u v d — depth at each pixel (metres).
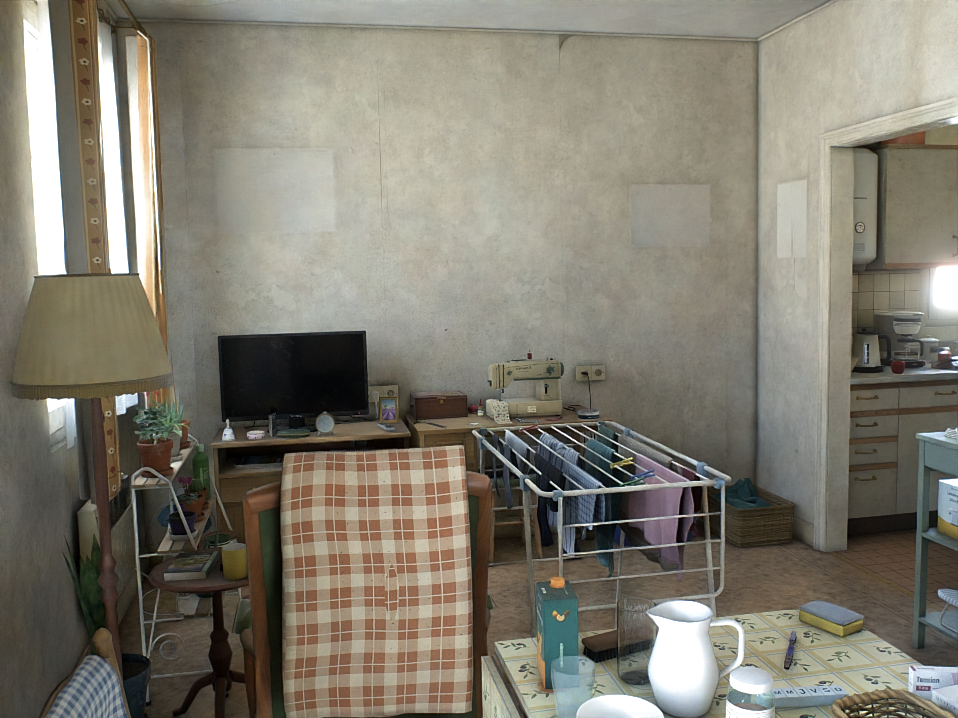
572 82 4.735
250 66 4.395
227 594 3.809
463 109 4.630
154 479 3.025
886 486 4.683
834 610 1.786
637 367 4.956
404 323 4.668
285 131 4.458
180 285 4.421
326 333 4.359
